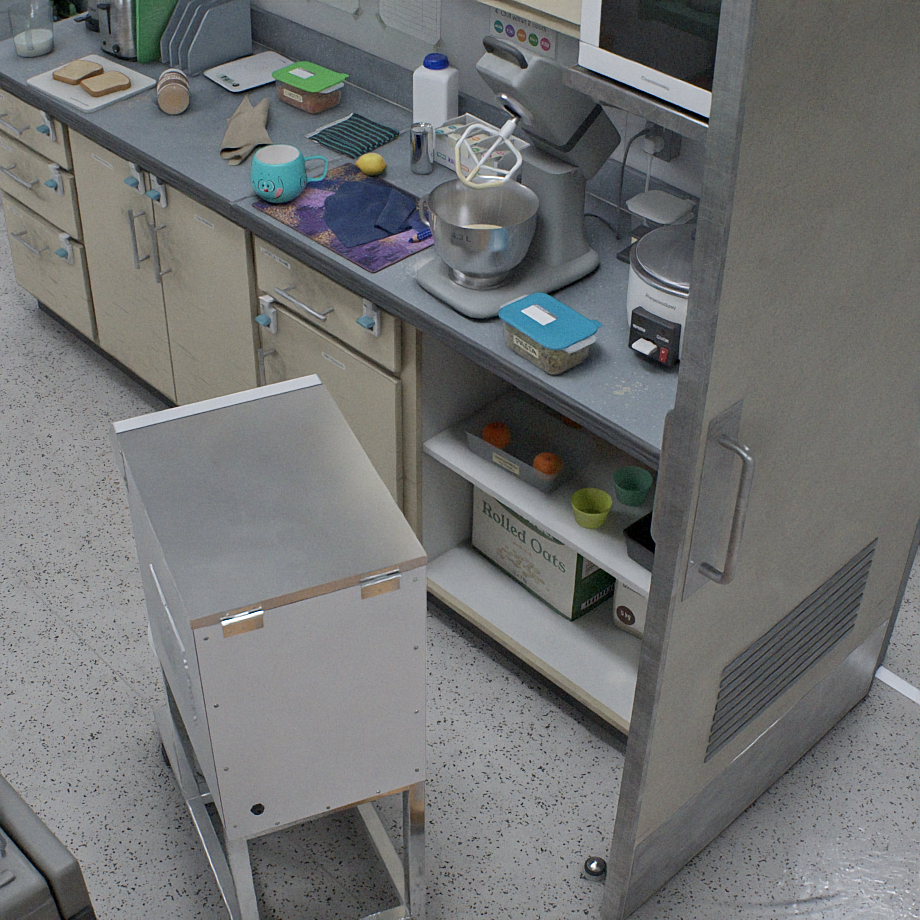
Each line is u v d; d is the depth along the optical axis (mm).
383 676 2243
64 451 3943
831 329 2159
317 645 2142
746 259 1866
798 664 2782
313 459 2289
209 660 2072
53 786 3042
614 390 2636
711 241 1811
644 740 2409
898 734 3167
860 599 2861
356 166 3302
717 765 2724
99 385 4183
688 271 2603
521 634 3241
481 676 3314
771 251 1905
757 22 1625
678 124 2428
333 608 2109
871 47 1847
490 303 2795
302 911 2811
